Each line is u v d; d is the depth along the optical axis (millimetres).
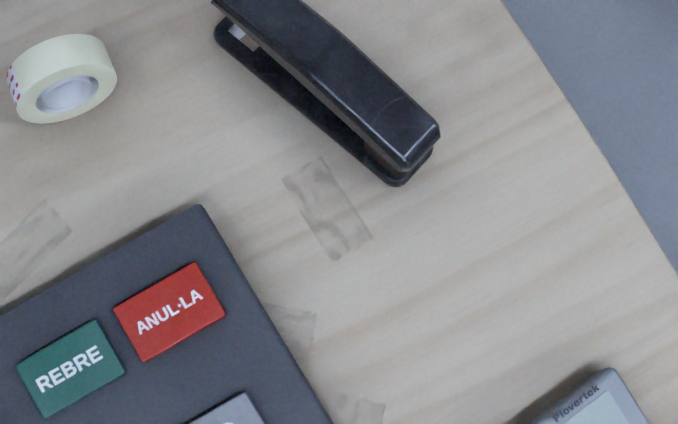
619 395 424
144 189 472
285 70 484
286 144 480
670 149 596
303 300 456
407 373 446
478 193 473
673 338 452
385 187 474
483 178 476
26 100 442
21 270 458
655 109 604
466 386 444
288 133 482
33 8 502
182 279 428
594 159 480
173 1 504
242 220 467
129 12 502
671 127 601
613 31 622
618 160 593
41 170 474
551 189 475
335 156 478
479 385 444
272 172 475
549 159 480
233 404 417
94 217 467
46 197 469
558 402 436
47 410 410
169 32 498
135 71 491
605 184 476
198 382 424
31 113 457
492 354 449
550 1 627
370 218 469
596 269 462
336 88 436
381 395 442
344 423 438
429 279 460
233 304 433
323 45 439
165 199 470
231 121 483
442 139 482
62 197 470
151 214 468
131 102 486
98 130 481
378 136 438
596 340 451
